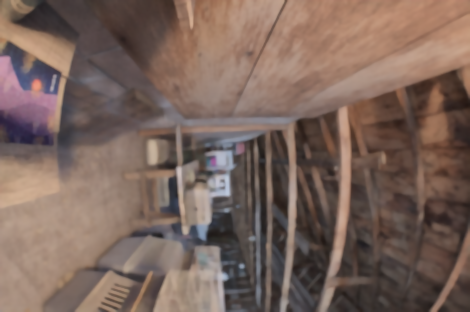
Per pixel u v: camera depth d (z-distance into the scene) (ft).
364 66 1.785
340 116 4.519
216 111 4.519
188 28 0.606
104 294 1.793
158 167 10.200
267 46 1.597
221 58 1.830
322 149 7.700
